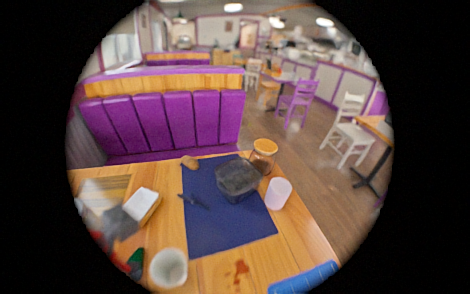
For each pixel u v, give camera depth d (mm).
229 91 971
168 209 495
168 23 5449
